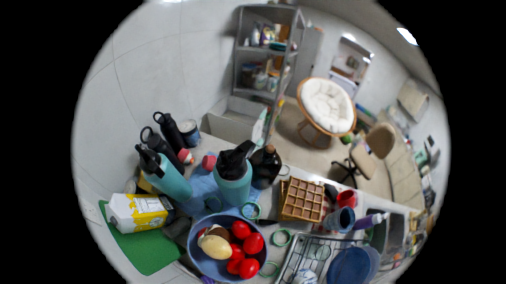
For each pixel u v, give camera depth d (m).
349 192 0.428
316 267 0.260
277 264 0.287
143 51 0.159
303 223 0.395
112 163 0.192
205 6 0.211
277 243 0.341
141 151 0.189
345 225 0.319
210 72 0.584
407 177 1.000
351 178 1.524
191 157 0.472
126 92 0.186
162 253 0.170
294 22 0.391
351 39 1.386
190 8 0.166
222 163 0.218
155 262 0.116
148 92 0.285
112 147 0.187
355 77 4.985
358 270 0.136
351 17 0.740
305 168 1.545
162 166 0.233
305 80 1.619
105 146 0.152
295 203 0.399
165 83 0.346
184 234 0.305
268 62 1.073
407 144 1.182
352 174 1.405
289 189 0.437
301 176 0.525
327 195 0.463
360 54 3.732
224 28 0.435
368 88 2.103
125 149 0.254
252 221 0.386
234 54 0.691
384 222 0.377
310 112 1.448
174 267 0.175
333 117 1.679
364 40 1.189
